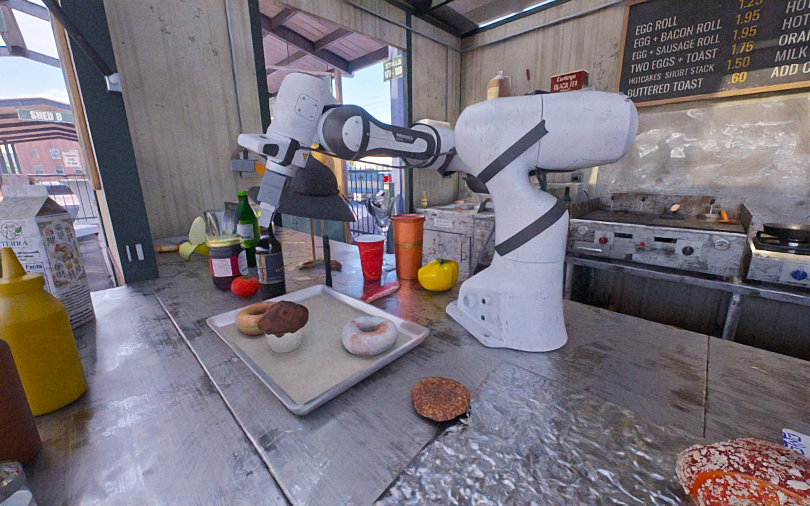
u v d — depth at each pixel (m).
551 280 0.480
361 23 1.963
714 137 1.735
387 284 0.762
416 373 0.442
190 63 1.378
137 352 0.503
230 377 0.439
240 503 0.271
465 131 0.469
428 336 0.540
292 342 0.487
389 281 0.811
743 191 1.694
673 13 1.751
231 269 0.750
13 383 0.298
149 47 1.274
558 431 0.341
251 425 0.355
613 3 1.927
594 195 2.192
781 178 1.595
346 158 0.606
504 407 0.376
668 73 1.808
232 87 1.507
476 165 0.489
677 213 1.845
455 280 0.734
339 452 0.319
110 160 0.761
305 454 0.318
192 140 1.424
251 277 0.723
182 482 0.290
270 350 0.495
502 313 0.495
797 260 1.252
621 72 1.956
